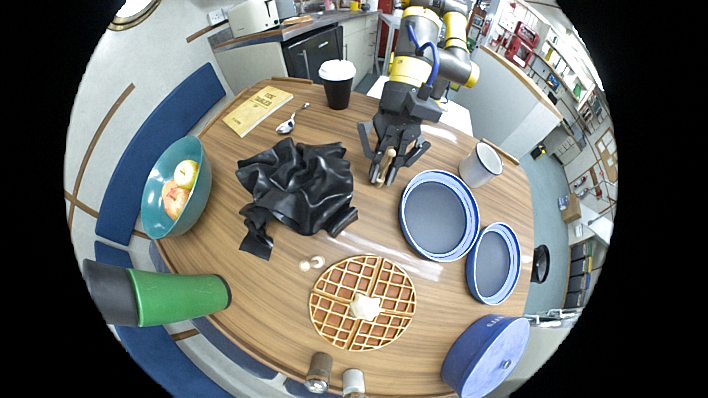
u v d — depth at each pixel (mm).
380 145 239
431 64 170
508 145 782
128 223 299
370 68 1850
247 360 254
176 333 190
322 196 278
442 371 102
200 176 214
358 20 888
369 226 269
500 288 174
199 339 265
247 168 252
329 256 246
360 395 71
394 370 130
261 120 405
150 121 366
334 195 293
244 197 297
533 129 571
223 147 366
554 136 1120
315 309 189
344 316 183
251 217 222
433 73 116
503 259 205
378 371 132
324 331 173
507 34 844
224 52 539
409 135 225
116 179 226
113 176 207
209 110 736
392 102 197
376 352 156
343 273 217
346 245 254
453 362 100
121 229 245
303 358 150
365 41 1215
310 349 161
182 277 125
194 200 200
